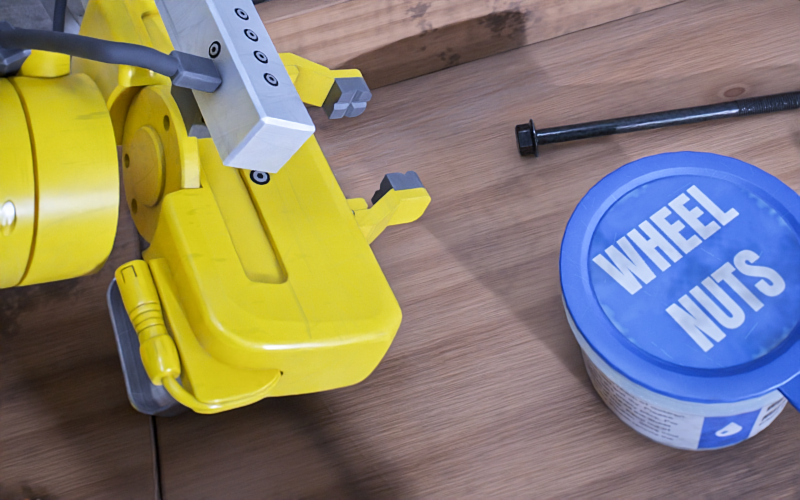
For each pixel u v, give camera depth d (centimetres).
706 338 46.9
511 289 59.1
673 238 50.3
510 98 67.8
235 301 36.2
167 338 35.6
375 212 43.1
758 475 51.1
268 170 37.3
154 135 40.8
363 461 53.9
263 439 55.2
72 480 55.1
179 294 37.2
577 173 63.5
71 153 36.2
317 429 55.2
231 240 38.2
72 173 36.1
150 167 40.8
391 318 38.5
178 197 38.7
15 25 61.0
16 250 35.5
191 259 37.0
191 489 54.0
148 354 35.1
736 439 51.0
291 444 54.9
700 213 51.0
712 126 64.5
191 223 38.0
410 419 55.0
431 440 54.1
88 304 61.7
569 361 56.0
